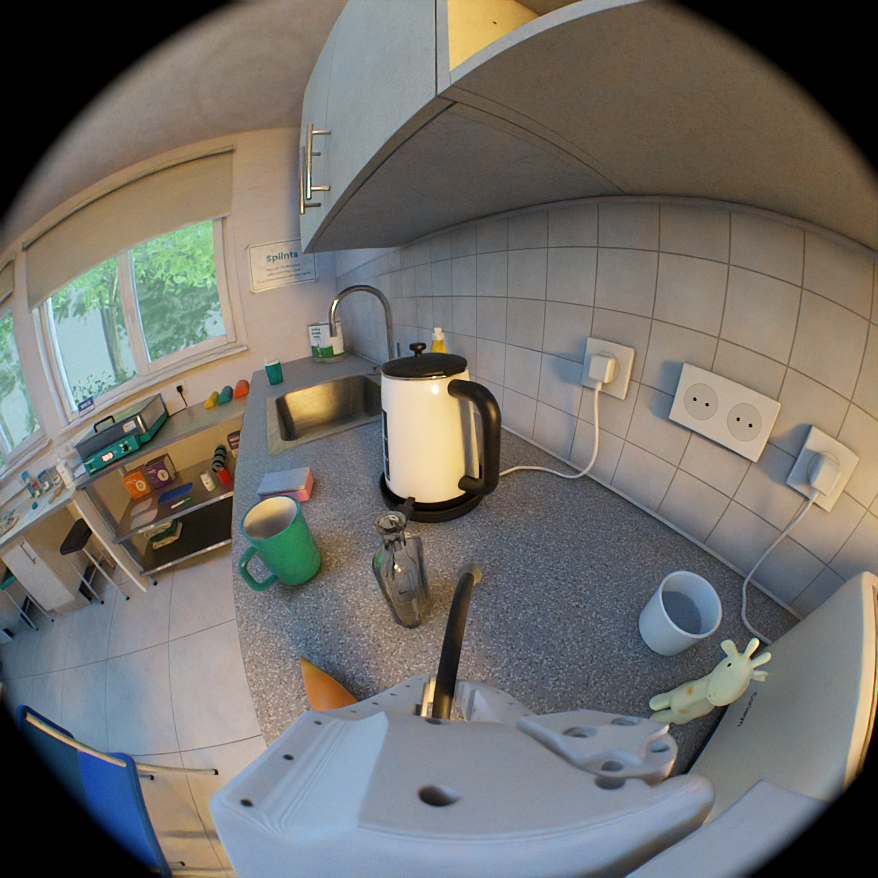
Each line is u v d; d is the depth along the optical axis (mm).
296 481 450
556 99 86
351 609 296
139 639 701
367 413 1180
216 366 1277
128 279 685
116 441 744
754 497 247
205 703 599
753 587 248
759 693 98
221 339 1267
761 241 131
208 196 720
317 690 180
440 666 88
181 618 904
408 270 774
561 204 334
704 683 114
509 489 483
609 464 459
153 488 1166
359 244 669
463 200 364
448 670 86
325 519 425
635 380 368
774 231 109
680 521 363
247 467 554
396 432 371
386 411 371
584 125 113
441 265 640
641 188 204
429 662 246
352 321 1399
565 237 356
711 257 198
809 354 137
